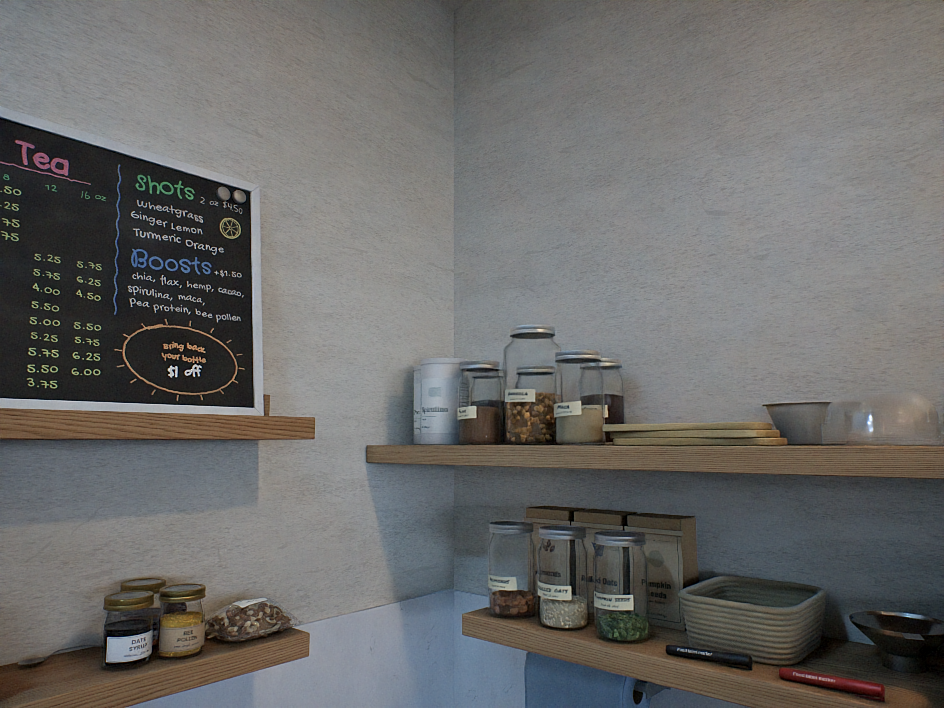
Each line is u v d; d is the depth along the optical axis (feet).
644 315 4.785
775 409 3.676
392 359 5.441
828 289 4.005
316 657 4.639
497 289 5.714
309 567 4.706
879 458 2.901
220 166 4.468
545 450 4.050
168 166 4.147
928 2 3.798
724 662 3.331
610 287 4.989
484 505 5.593
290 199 4.852
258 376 4.339
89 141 3.819
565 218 5.315
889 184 3.844
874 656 3.483
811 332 4.046
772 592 3.955
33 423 2.972
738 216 4.403
